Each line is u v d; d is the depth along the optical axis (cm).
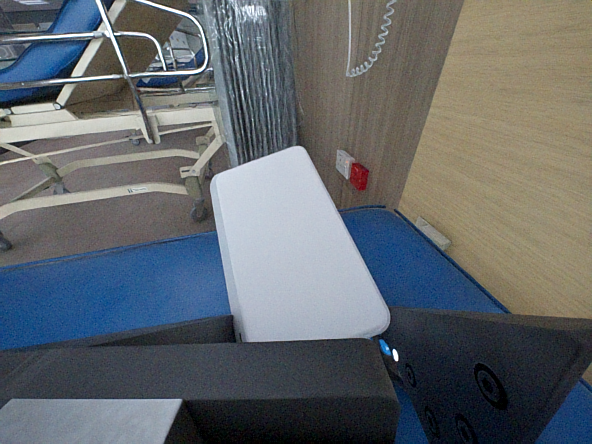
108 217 167.7
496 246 26.4
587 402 14.0
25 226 163.4
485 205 26.9
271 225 13.1
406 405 14.6
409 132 53.5
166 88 296.6
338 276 11.1
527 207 22.6
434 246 27.4
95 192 130.9
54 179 179.8
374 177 72.6
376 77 62.4
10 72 86.5
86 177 234.9
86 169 254.6
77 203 188.4
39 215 175.4
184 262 26.2
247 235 13.0
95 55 90.7
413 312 7.8
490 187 26.0
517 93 21.8
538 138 20.8
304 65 124.5
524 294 24.2
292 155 15.4
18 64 85.8
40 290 24.2
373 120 67.6
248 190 14.6
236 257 12.5
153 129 107.8
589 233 18.5
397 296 21.5
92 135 394.1
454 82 28.1
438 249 26.9
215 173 225.2
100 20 84.4
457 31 26.6
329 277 11.1
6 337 19.8
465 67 26.4
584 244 18.9
